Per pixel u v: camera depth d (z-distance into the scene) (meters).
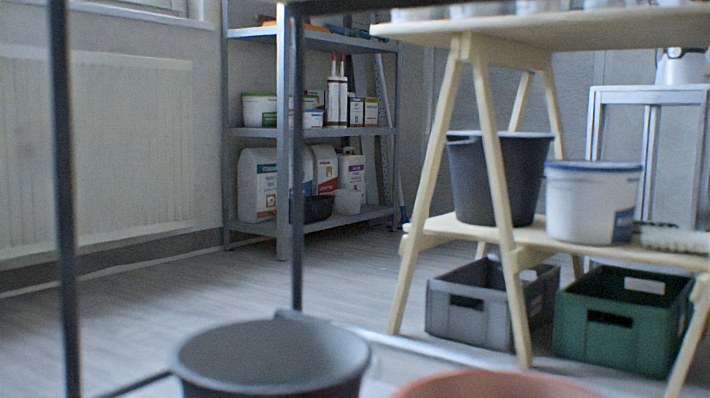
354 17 3.301
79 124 1.999
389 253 2.681
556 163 1.513
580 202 1.449
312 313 1.869
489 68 3.173
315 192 2.927
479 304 1.959
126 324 1.744
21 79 1.836
